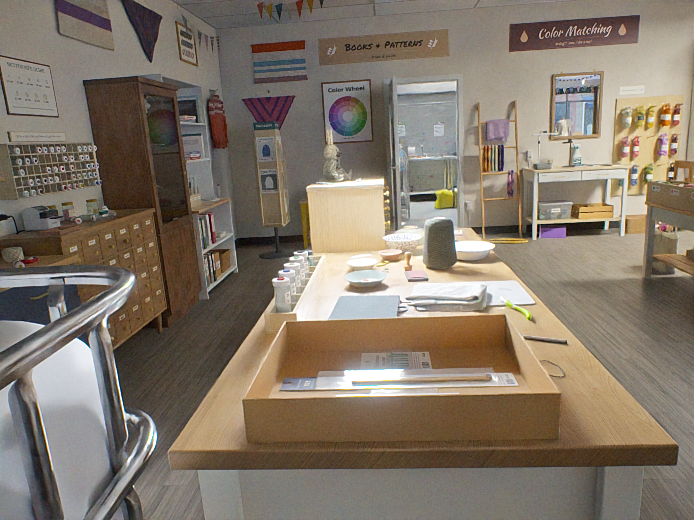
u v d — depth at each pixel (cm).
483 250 178.1
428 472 80.9
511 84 644.3
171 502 200.4
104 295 58.6
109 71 394.7
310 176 689.6
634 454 72.2
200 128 527.5
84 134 358.4
